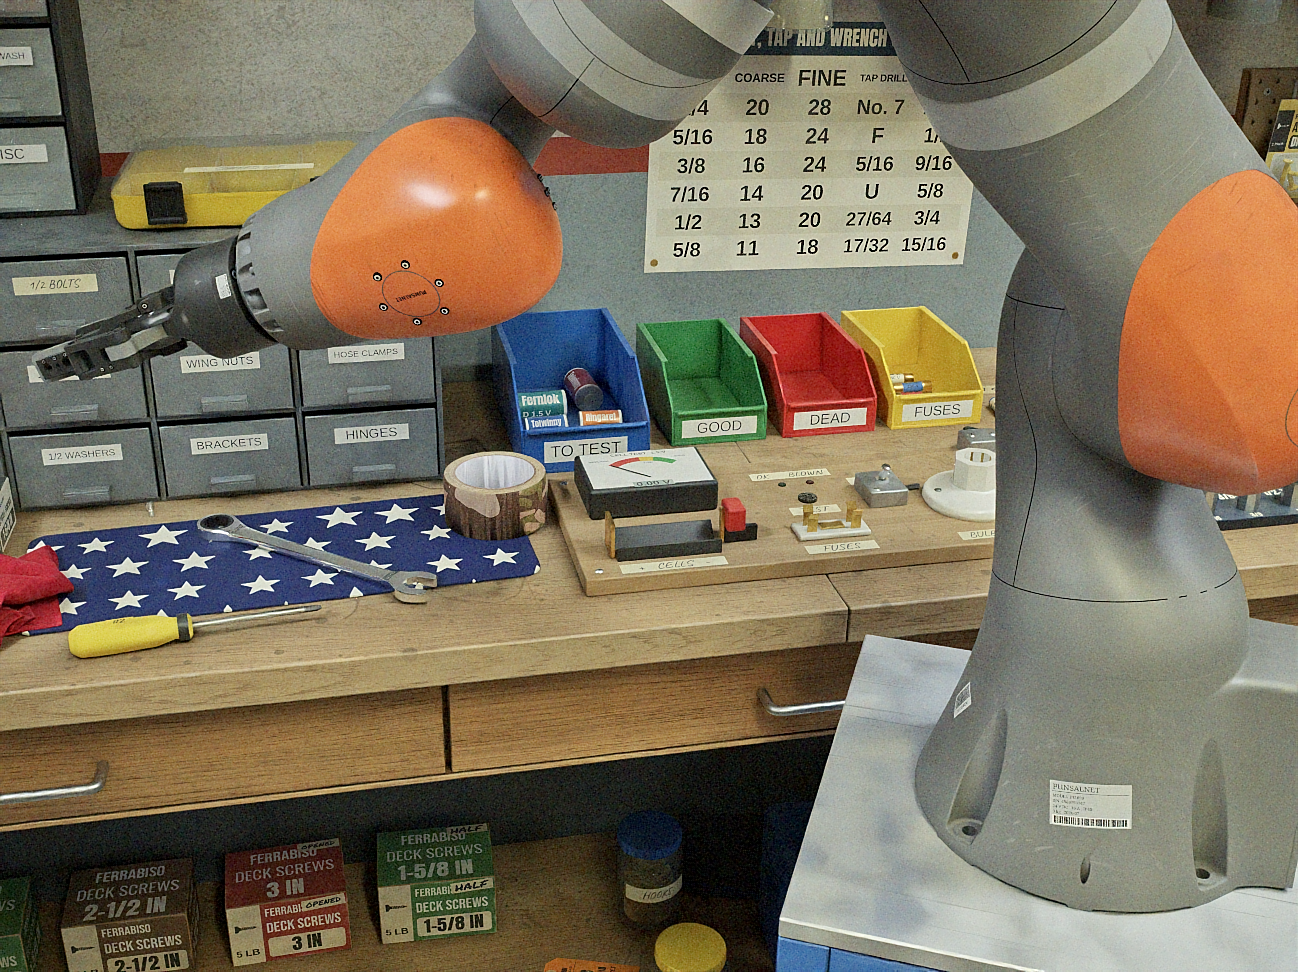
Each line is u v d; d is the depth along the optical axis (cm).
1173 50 77.5
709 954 174.7
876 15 176.4
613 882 205.8
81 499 149.2
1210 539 97.8
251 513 150.8
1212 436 83.5
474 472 151.3
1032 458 97.2
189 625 127.4
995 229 191.4
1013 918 97.2
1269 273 79.6
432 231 86.1
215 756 132.5
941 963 94.8
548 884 205.3
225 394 149.1
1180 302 79.7
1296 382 81.0
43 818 131.5
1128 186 78.1
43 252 140.1
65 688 122.0
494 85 92.5
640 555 138.9
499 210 86.0
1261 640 99.8
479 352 183.6
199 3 160.1
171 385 147.5
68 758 129.5
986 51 73.8
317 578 138.2
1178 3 183.7
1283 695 96.0
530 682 136.3
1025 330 92.7
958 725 104.6
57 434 147.2
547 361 180.3
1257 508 151.6
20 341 143.1
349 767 136.0
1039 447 96.6
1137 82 76.1
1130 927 96.6
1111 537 95.6
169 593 135.4
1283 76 188.2
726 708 142.2
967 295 194.5
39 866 201.2
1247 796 98.5
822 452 166.2
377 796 208.0
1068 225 80.0
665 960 173.7
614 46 76.1
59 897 204.0
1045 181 79.0
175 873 192.0
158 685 123.6
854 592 137.8
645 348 176.4
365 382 151.7
